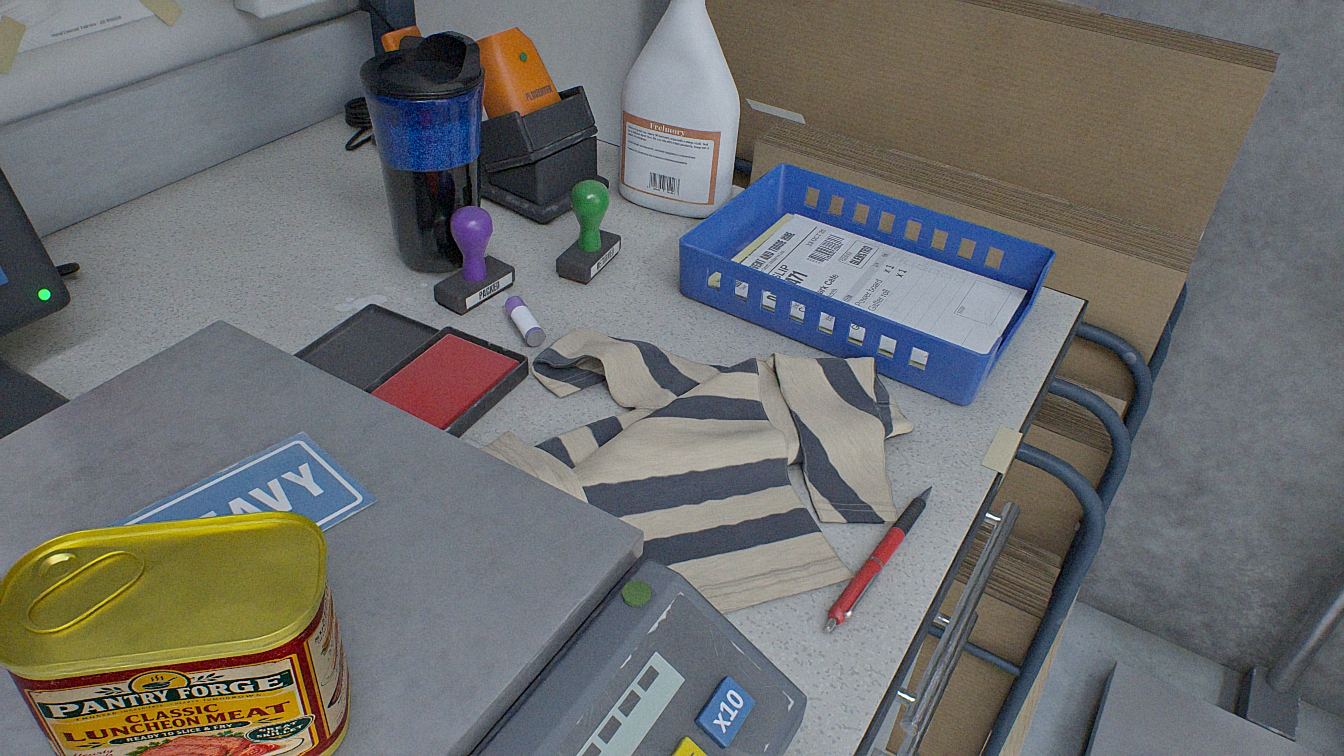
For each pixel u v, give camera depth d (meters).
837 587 0.564
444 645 0.415
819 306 0.720
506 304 0.748
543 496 0.488
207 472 0.487
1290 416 1.386
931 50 1.244
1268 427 1.410
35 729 0.374
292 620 0.323
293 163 0.930
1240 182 1.270
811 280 0.801
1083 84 1.171
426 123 0.701
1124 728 1.461
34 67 0.770
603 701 0.420
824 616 0.547
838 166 1.247
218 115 0.900
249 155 0.938
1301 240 1.266
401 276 0.790
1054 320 0.799
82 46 0.796
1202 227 1.181
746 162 1.454
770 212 0.896
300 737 0.352
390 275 0.790
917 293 0.795
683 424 0.635
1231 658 1.635
